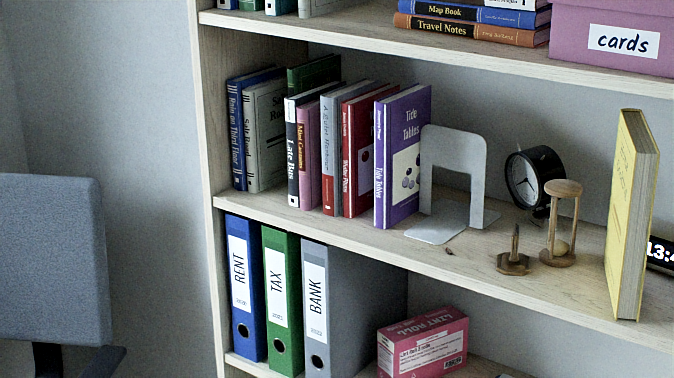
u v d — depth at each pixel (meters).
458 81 1.575
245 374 1.839
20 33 2.379
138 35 2.084
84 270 2.123
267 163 1.651
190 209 2.171
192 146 2.091
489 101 1.549
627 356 1.541
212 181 1.629
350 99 1.486
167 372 2.462
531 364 1.673
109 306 2.168
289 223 1.532
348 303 1.609
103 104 2.253
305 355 1.637
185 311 2.319
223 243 1.692
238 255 1.664
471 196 1.474
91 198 2.069
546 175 1.407
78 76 2.280
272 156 1.658
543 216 1.436
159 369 2.483
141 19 2.059
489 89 1.541
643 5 1.063
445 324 1.643
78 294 2.145
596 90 1.422
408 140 1.481
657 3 1.051
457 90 1.582
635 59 1.095
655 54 1.076
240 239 1.646
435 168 1.666
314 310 1.583
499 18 1.241
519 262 1.349
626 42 1.095
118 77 2.180
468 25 1.275
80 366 2.752
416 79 1.629
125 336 2.537
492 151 1.577
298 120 1.507
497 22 1.247
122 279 2.453
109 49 2.167
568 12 1.134
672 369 1.496
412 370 1.635
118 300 2.500
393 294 1.747
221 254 1.694
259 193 1.645
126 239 2.380
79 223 2.089
